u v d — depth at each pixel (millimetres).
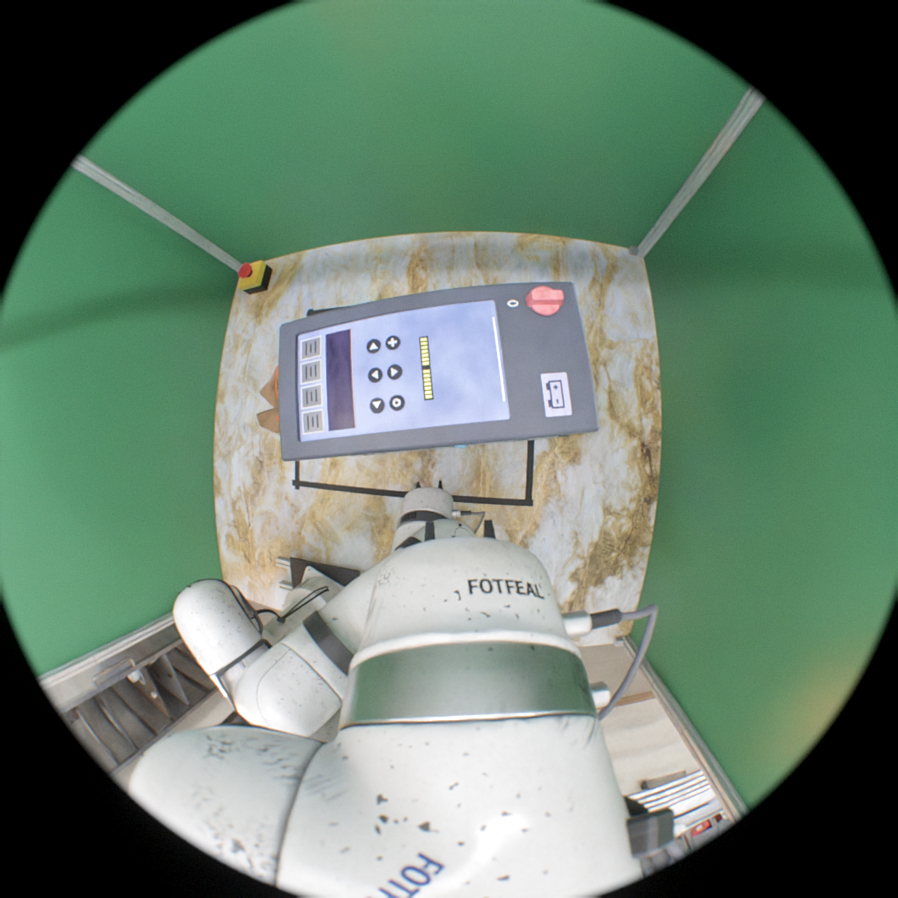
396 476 607
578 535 568
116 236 242
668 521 493
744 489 292
